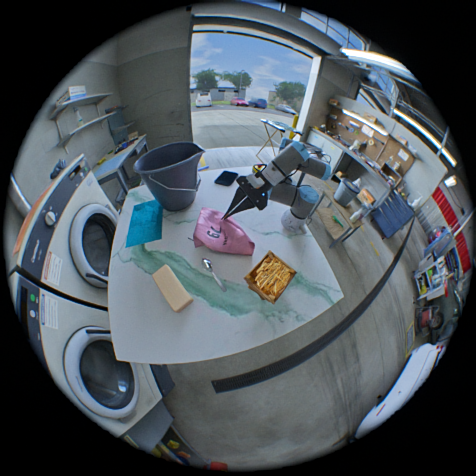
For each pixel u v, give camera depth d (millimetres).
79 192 338
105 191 1156
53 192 153
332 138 2104
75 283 262
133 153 1148
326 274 509
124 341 279
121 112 1070
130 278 425
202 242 523
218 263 507
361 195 1948
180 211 635
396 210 1261
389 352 558
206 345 339
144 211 620
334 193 1385
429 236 1804
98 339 242
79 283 288
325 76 1156
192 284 453
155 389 371
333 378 616
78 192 330
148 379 394
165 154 557
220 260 515
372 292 1161
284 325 393
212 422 356
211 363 780
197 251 527
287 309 426
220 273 487
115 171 765
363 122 1395
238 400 565
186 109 1680
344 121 1848
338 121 2006
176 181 464
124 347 264
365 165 1608
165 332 342
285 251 559
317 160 349
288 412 433
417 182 780
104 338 281
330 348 840
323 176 362
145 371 427
